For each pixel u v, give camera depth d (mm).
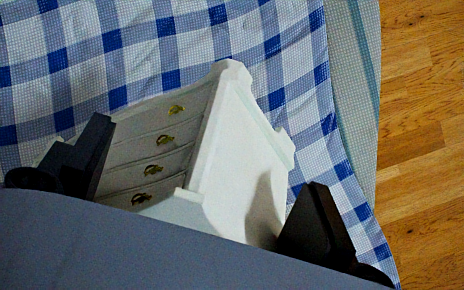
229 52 300
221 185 155
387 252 336
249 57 302
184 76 296
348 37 314
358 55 317
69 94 285
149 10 288
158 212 137
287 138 217
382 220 1311
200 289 79
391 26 1249
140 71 291
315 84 312
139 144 179
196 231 94
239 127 183
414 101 1287
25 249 74
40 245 76
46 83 281
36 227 79
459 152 1331
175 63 294
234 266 88
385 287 100
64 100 284
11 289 67
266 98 307
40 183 117
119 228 86
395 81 1269
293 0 303
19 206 83
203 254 88
